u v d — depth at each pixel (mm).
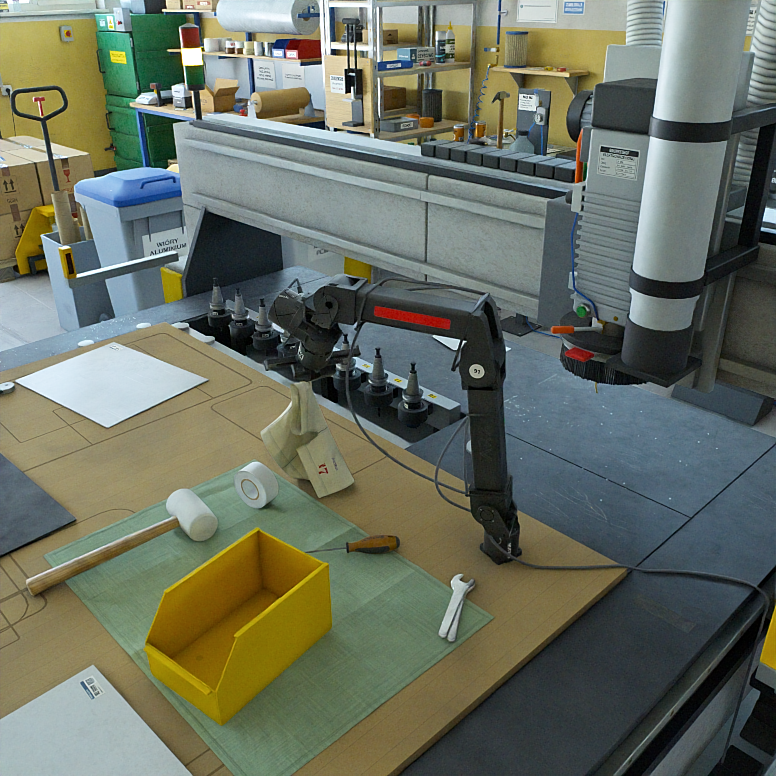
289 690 1106
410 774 1001
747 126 1104
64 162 5296
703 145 1032
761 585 1413
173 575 1326
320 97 6257
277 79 6576
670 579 1324
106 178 3794
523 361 2097
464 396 1923
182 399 1896
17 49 7157
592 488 1567
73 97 7643
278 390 1932
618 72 1272
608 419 1814
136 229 3695
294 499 1518
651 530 1444
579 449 1699
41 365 2076
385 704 1084
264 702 1087
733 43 979
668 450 1690
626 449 1696
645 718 1166
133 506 1506
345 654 1164
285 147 2146
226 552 1182
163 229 3795
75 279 2388
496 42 4935
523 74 4862
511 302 1734
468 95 5231
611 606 1269
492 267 1742
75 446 1706
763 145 1195
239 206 2393
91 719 1053
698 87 1001
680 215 1077
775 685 1000
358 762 1002
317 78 6209
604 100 1169
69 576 1304
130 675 1133
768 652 992
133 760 996
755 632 1452
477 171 1811
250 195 2343
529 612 1240
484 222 1716
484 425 1240
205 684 1034
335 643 1183
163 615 1115
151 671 1127
